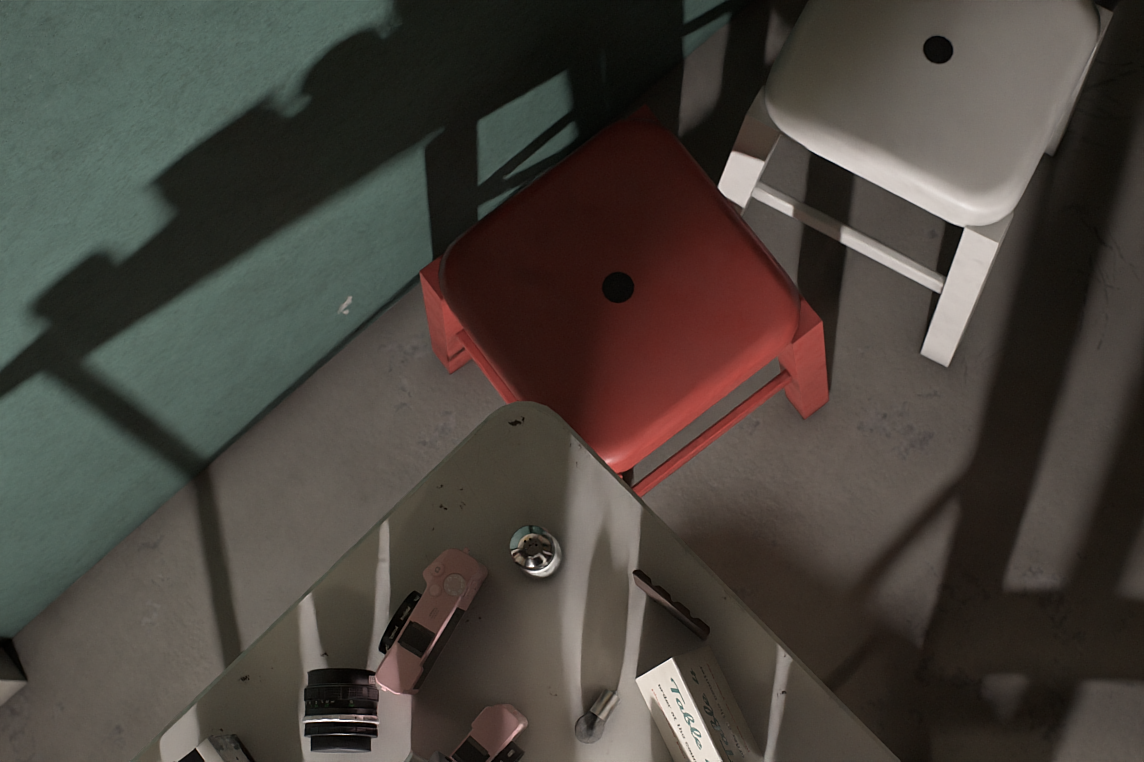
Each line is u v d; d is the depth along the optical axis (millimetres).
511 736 1206
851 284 2071
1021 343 2046
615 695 1264
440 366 2076
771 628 1992
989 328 2051
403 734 1280
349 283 1911
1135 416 2020
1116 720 1948
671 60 2109
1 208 1215
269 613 2025
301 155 1535
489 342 1616
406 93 1596
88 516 1891
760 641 1281
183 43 1220
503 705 1213
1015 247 2070
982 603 1985
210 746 1212
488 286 1626
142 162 1321
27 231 1271
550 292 1625
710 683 1222
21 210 1239
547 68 1816
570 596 1295
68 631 2032
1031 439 2021
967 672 1969
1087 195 2079
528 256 1632
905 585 1994
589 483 1312
